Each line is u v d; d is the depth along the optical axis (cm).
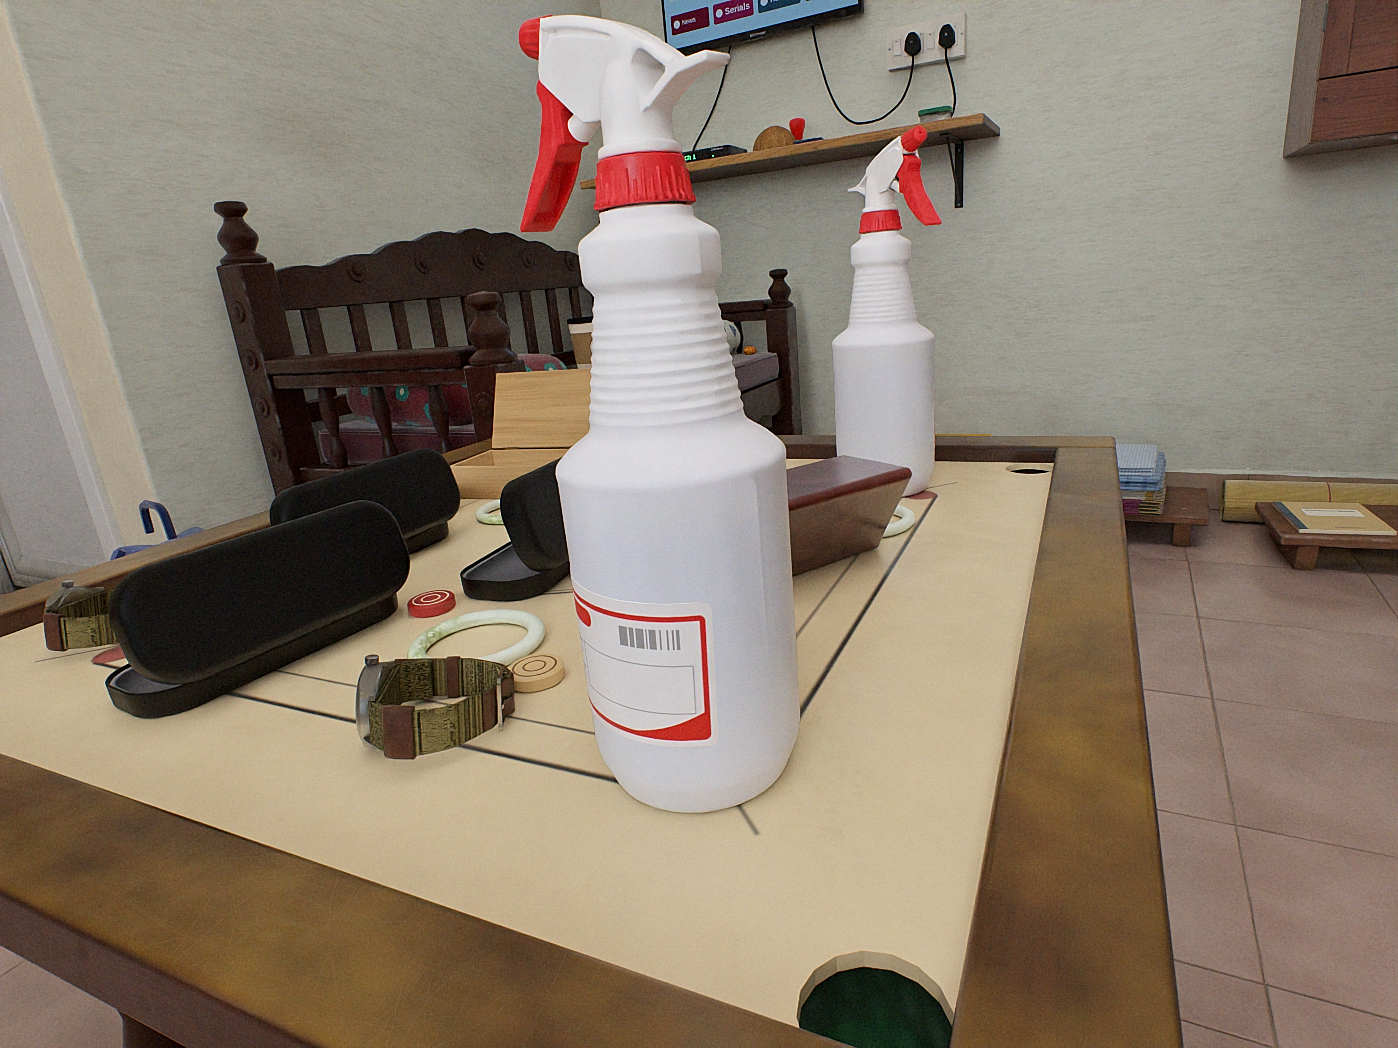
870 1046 23.5
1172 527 188.5
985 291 210.9
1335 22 141.6
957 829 27.4
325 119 157.9
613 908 25.3
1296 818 93.8
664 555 25.6
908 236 215.5
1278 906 81.9
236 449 146.0
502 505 49.4
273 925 23.7
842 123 214.4
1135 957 20.1
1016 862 23.6
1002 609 44.0
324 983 21.5
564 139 27.6
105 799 30.9
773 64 218.0
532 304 216.5
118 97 125.7
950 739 32.6
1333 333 180.2
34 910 25.6
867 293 63.1
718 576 26.1
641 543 25.6
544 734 35.7
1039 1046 18.1
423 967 21.7
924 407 64.4
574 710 37.5
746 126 226.5
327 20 157.0
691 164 208.3
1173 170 184.5
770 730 28.8
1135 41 180.5
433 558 61.8
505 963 21.6
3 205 125.2
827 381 238.6
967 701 35.3
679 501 25.0
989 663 38.4
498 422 86.0
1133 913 21.4
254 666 43.2
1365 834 90.4
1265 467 194.0
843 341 64.3
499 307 195.1
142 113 128.8
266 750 36.4
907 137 57.3
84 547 163.9
